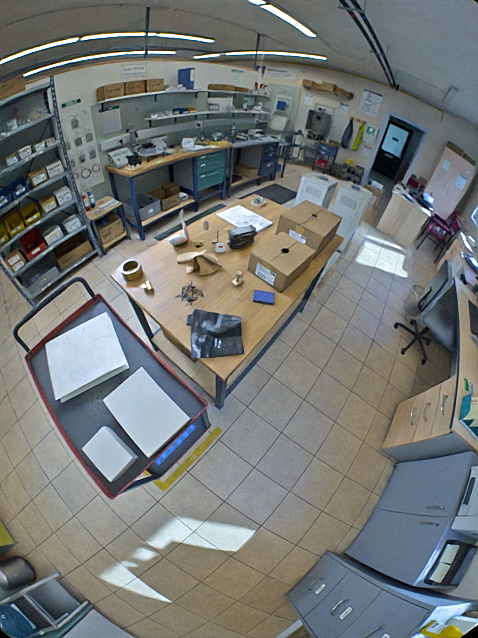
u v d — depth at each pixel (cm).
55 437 112.0
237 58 343.7
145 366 74.6
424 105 205.0
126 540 80.6
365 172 414.7
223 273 101.2
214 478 115.3
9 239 119.1
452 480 57.0
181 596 58.5
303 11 68.4
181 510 100.3
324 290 214.6
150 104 166.3
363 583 38.8
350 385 158.2
